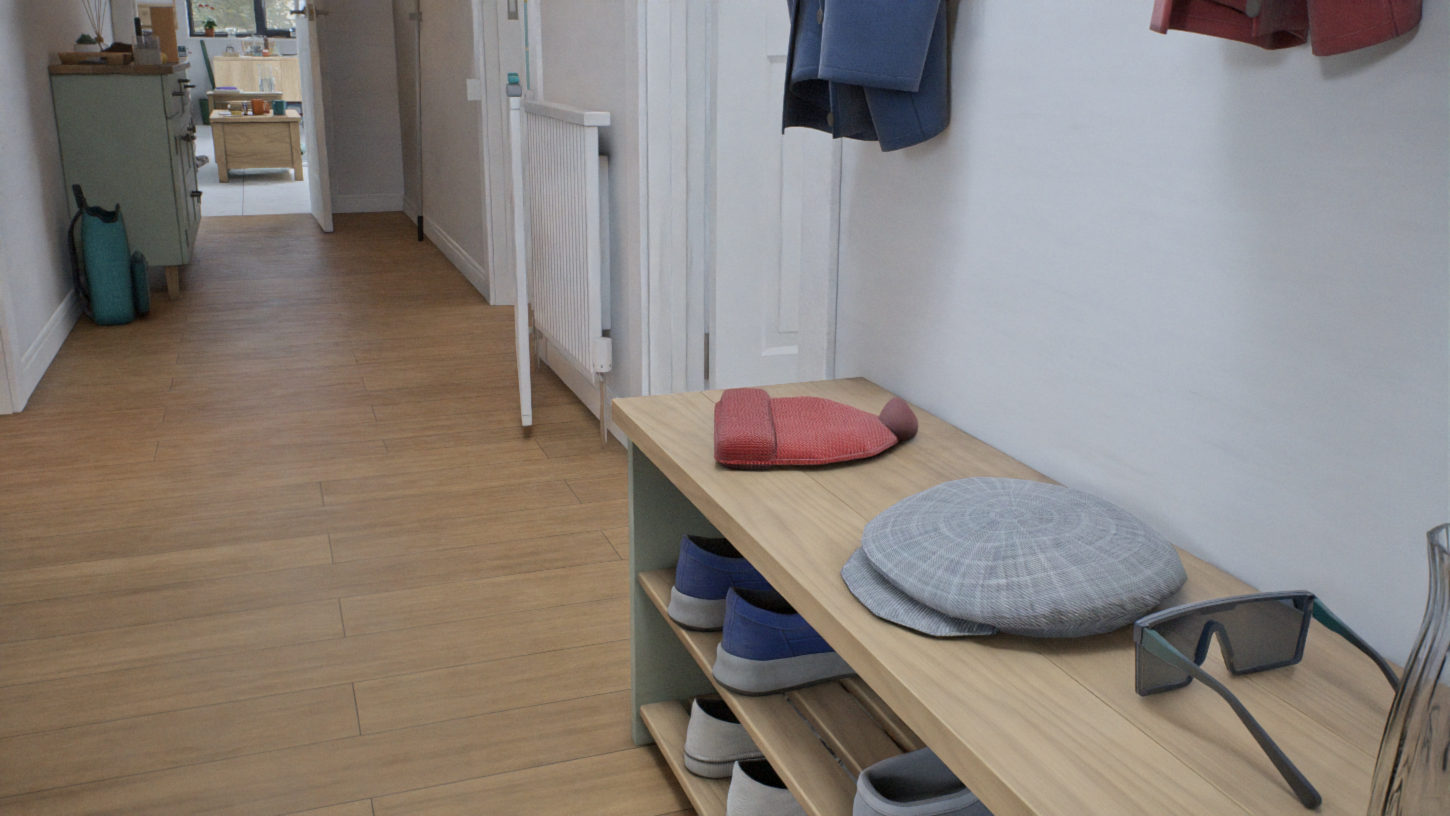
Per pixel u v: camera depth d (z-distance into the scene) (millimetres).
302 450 2776
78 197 3929
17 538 2270
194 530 2314
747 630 1237
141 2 13759
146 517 2375
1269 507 994
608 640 1896
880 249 1584
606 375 2972
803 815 1313
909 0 1282
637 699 1591
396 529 2326
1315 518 950
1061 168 1211
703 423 1413
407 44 6110
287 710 1690
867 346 1643
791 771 1117
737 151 2509
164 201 4273
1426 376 848
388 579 2107
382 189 6804
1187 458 1079
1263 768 740
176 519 2367
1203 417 1055
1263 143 966
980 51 1328
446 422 2992
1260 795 714
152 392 3229
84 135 4138
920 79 1320
